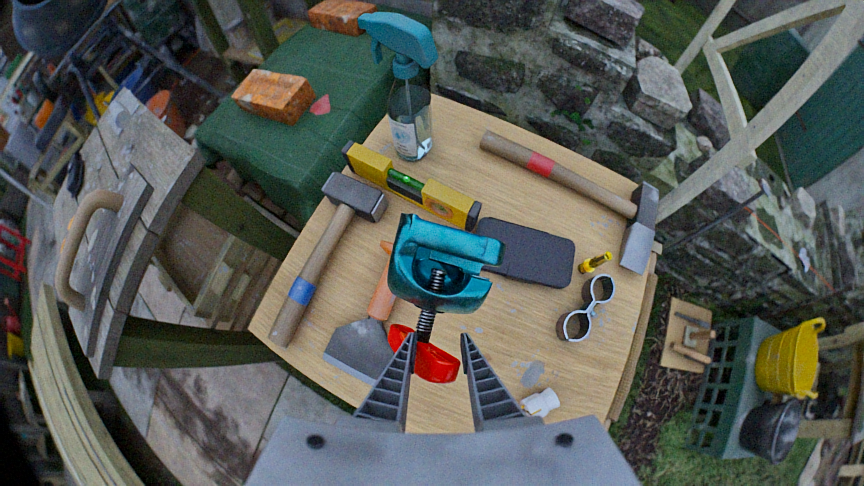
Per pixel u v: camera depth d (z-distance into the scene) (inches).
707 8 101.94
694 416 27.20
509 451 2.64
